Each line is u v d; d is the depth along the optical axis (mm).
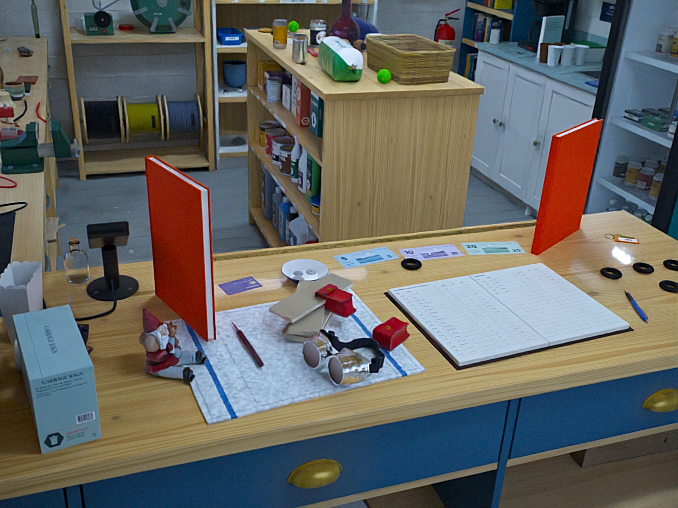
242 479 1253
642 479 1843
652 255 1884
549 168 1754
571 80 3904
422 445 1365
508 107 4534
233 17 4949
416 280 1698
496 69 4633
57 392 1095
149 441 1165
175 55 4943
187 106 4847
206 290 1369
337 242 1863
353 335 1465
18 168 2270
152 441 1165
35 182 2210
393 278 1702
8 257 1759
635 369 1452
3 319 1465
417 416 1307
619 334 1527
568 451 1525
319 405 1266
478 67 4821
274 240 3782
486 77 4755
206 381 1306
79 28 4574
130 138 5083
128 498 1188
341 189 2843
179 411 1234
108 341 1412
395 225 3000
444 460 1404
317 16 5136
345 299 1469
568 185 1850
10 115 2530
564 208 1881
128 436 1173
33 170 2275
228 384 1301
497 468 1469
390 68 2858
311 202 3116
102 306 1527
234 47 4652
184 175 1360
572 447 1523
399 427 1325
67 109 4863
